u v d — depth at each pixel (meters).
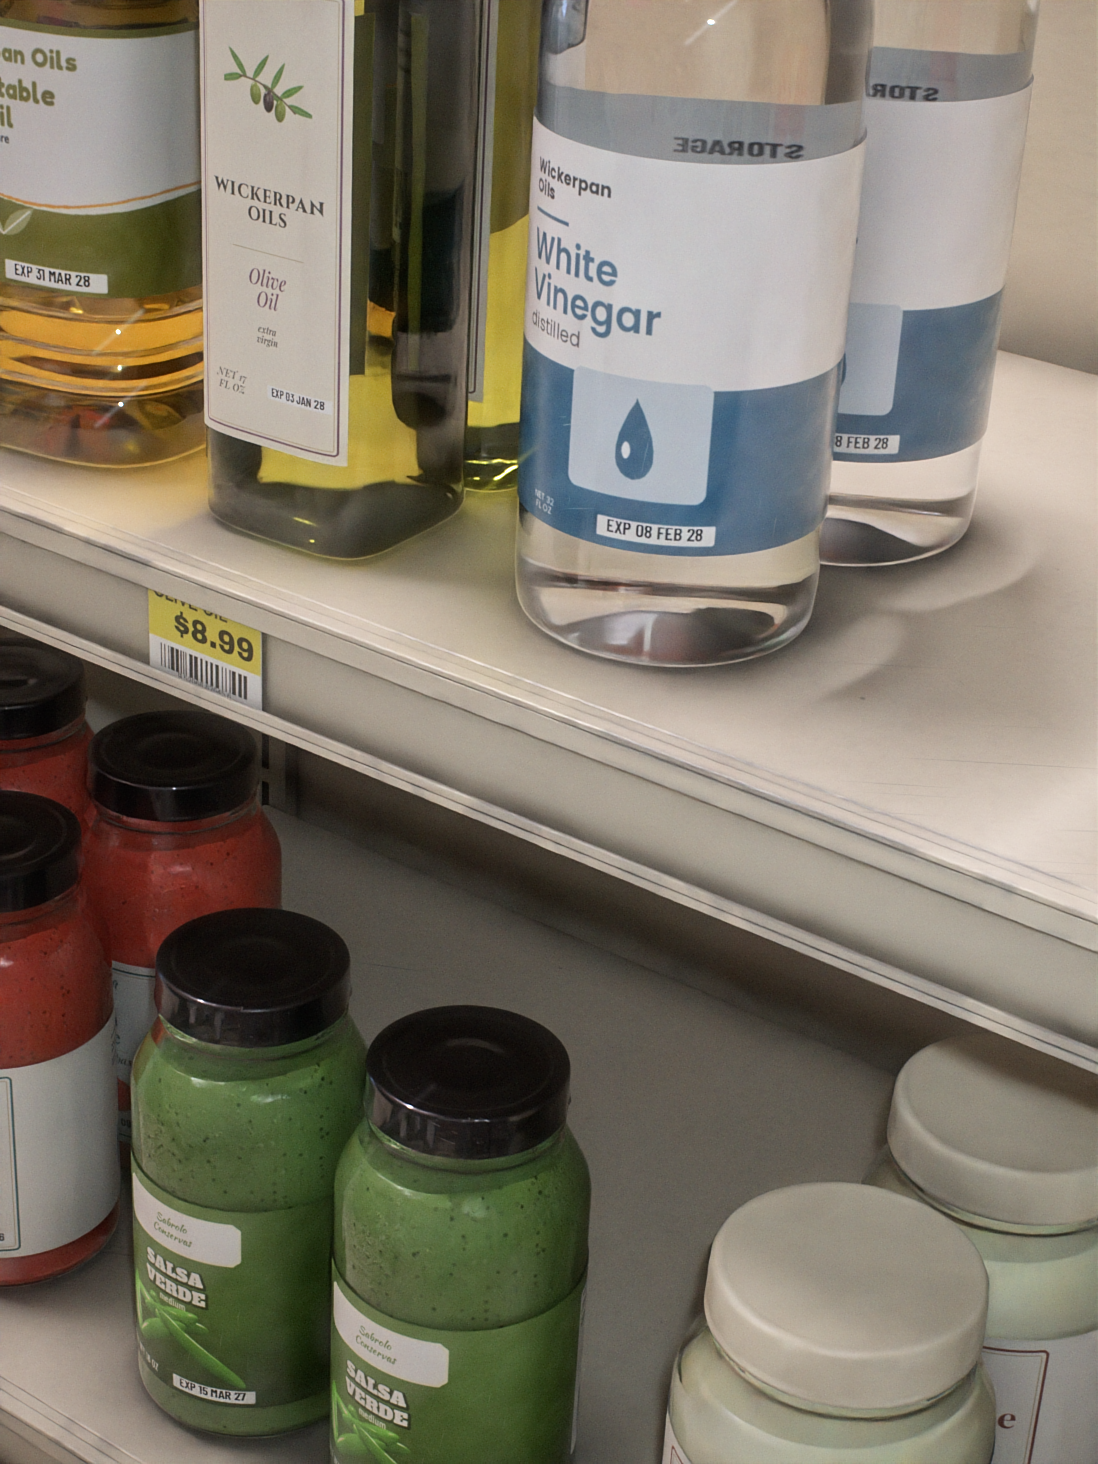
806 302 0.638
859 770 0.631
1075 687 0.678
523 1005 1.094
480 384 0.757
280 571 0.719
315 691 0.708
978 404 0.733
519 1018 0.789
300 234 0.685
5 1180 0.891
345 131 0.668
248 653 0.715
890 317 0.703
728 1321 0.702
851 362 0.709
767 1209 0.736
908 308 0.702
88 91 0.723
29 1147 0.888
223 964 0.809
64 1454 0.852
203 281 0.714
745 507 0.655
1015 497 0.795
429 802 1.184
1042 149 0.894
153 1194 0.821
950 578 0.737
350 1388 0.795
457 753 0.684
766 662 0.682
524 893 1.168
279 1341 0.835
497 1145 0.747
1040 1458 0.796
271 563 0.723
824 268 0.638
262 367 0.710
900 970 0.614
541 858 1.154
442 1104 0.749
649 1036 1.078
